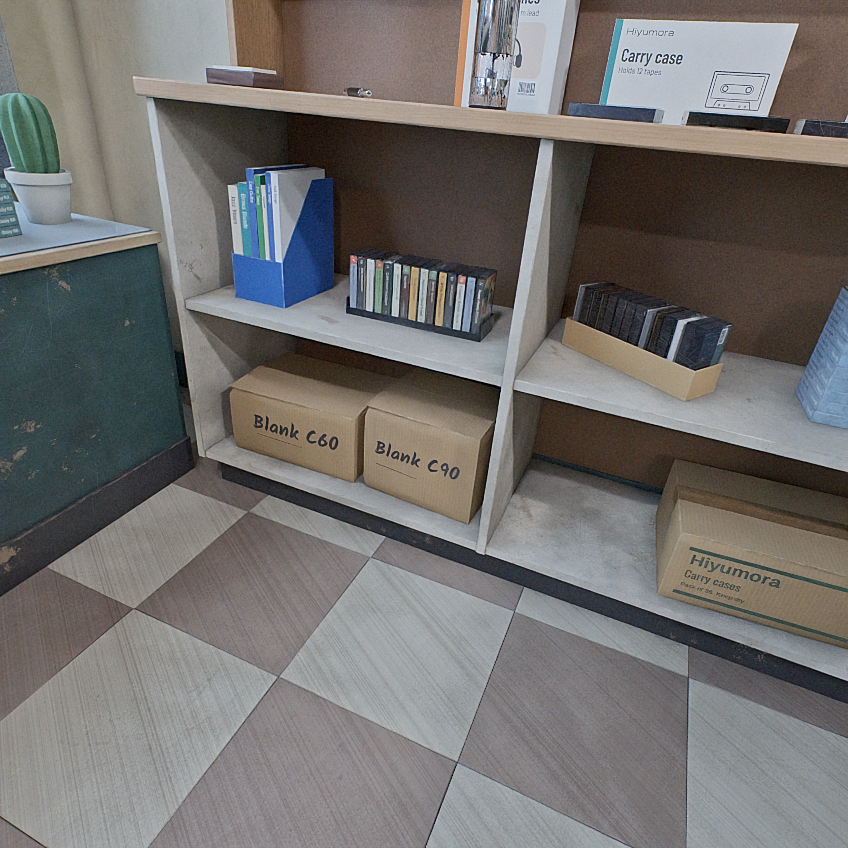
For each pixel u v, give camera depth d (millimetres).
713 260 1004
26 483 971
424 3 1012
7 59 1136
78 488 1069
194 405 1184
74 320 974
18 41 1232
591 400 834
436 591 1061
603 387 870
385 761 782
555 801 754
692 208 983
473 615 1018
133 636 926
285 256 1033
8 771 737
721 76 819
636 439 1202
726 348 1056
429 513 1108
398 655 932
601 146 997
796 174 907
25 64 1255
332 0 1071
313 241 1103
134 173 1444
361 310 1062
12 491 952
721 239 985
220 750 778
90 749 767
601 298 947
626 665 951
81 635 920
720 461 1151
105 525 1141
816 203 913
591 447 1252
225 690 855
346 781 755
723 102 830
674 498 1005
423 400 1098
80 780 733
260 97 822
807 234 934
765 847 729
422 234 1197
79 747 768
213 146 1044
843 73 836
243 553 1109
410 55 1058
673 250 1022
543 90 910
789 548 883
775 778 807
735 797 779
